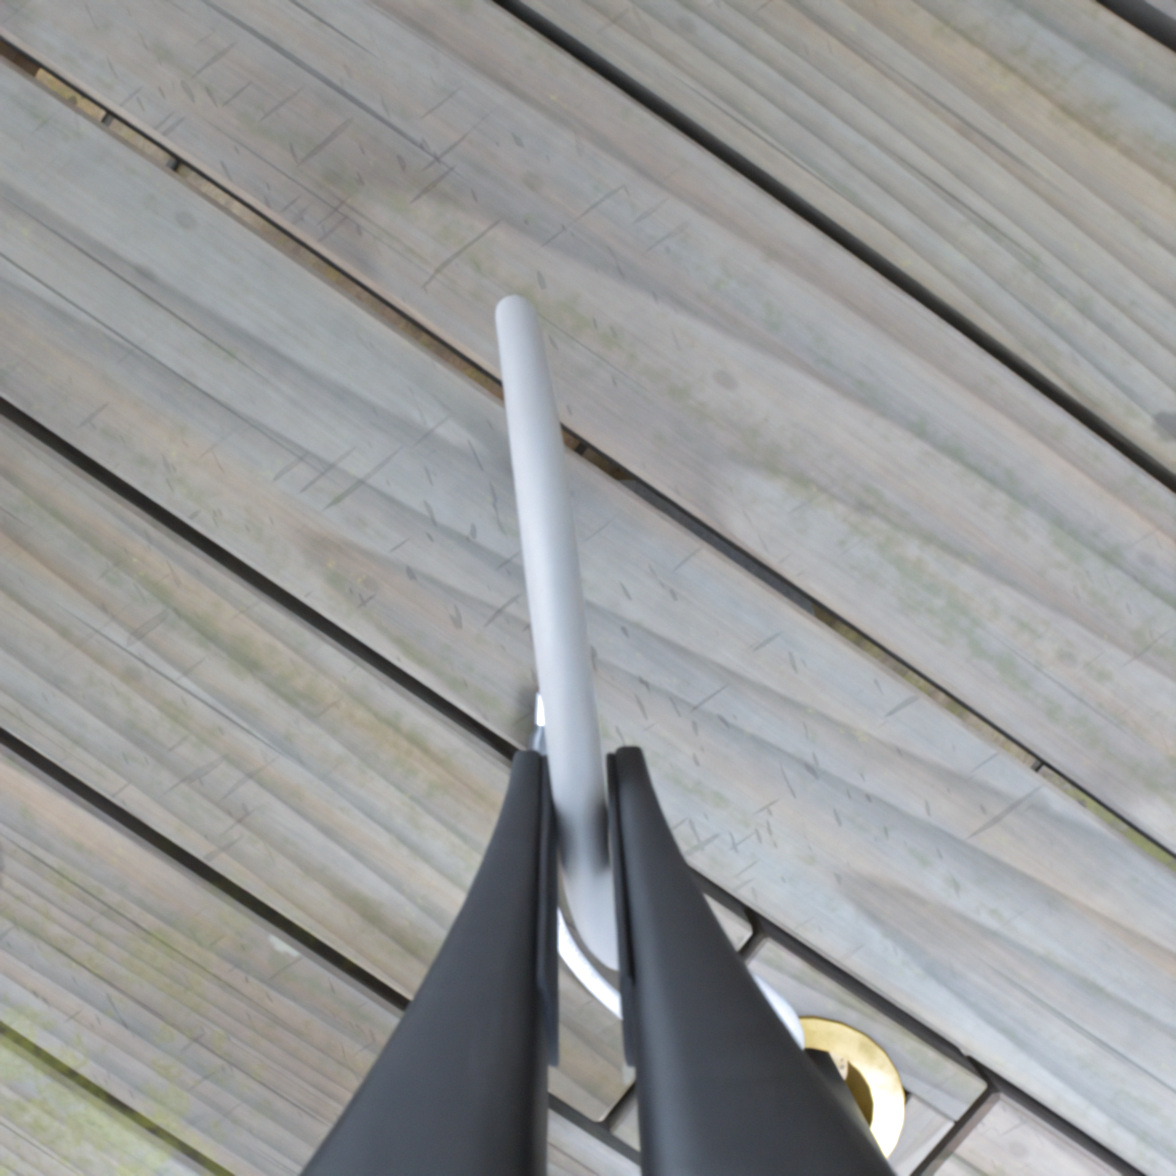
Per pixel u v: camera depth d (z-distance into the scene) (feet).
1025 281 0.967
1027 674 1.020
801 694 1.036
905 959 1.071
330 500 1.034
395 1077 0.284
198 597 1.057
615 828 0.360
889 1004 1.146
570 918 1.085
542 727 1.026
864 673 1.029
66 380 1.031
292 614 1.059
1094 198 0.952
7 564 1.063
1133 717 1.020
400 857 1.086
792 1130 0.255
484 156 0.977
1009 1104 1.091
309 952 1.112
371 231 0.993
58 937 1.121
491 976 0.309
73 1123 1.157
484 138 0.974
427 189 0.984
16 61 2.190
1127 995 1.064
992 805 1.042
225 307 1.011
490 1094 0.276
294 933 1.123
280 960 1.110
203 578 1.053
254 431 1.028
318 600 1.050
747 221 0.972
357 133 0.980
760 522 1.013
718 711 1.043
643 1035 0.290
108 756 1.088
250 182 0.992
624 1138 1.120
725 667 1.036
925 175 0.958
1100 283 0.963
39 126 0.995
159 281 1.011
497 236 0.987
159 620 1.063
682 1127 0.261
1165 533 0.992
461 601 1.041
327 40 0.969
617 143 0.968
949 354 0.979
